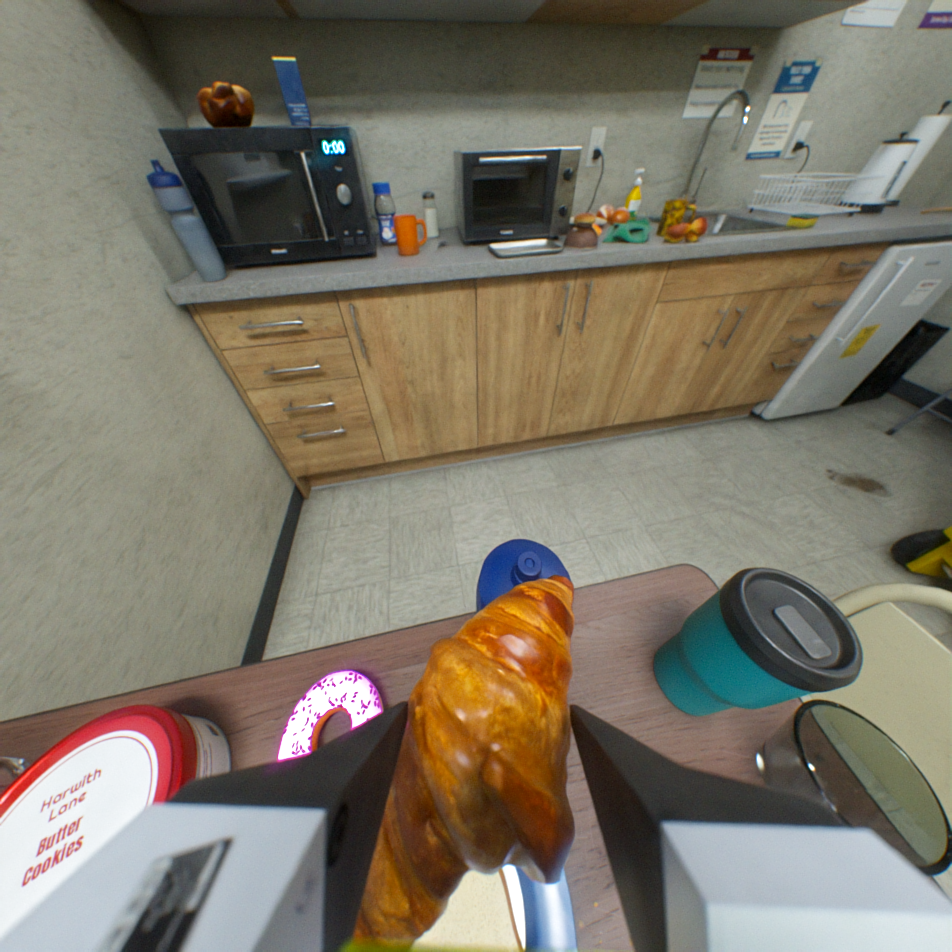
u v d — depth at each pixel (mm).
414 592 1188
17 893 211
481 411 1384
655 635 377
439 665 110
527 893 243
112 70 780
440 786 92
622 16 1016
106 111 748
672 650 318
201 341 966
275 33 961
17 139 564
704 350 1413
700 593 411
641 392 1505
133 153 809
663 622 387
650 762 73
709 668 261
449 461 1637
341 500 1513
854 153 1514
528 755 97
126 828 53
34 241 568
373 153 1178
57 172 622
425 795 96
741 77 1244
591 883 251
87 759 257
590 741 89
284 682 353
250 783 65
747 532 1334
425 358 1166
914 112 1451
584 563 1254
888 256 1256
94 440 623
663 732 315
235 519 1011
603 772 80
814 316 1413
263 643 1060
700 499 1464
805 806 59
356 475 1569
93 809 237
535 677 112
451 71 1084
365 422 1298
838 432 1771
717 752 304
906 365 1820
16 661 473
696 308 1261
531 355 1249
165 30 920
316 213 913
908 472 1549
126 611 640
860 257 1259
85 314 639
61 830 230
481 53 1071
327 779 66
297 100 886
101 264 686
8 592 475
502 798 82
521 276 1044
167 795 242
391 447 1415
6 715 455
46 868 218
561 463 1652
